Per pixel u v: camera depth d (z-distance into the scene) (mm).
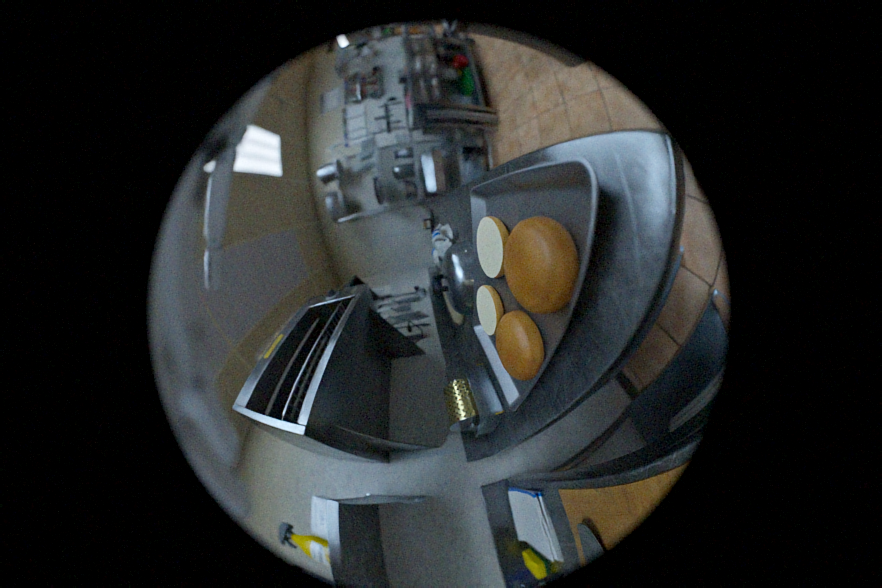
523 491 190
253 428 366
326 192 1386
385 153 1273
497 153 1146
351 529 106
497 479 327
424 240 2019
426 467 398
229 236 384
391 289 1659
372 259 2044
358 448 288
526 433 204
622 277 59
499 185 156
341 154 1140
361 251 1951
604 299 78
